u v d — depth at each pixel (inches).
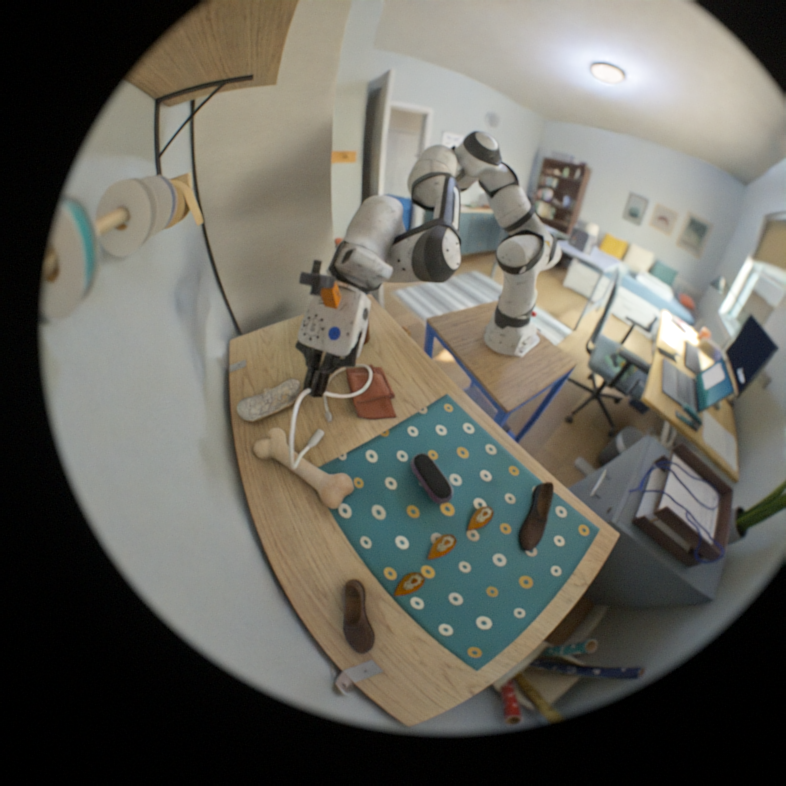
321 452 12.80
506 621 5.74
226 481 8.33
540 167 146.01
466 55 54.81
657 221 98.82
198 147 9.94
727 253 64.64
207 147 10.69
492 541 9.83
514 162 134.35
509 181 22.19
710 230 72.86
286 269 24.93
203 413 9.40
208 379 11.88
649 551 11.54
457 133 98.59
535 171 150.58
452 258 15.10
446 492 10.97
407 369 19.84
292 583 5.80
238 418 12.75
